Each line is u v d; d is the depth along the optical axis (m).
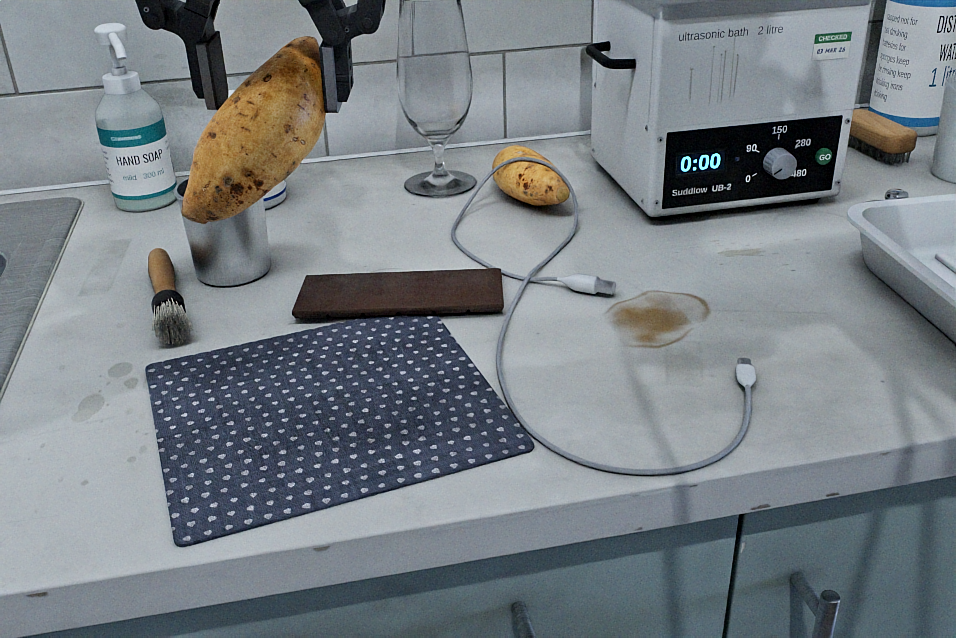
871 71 1.114
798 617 0.646
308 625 0.557
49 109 0.946
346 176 0.985
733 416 0.589
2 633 0.489
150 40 0.935
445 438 0.576
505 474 0.547
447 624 0.580
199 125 0.985
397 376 0.639
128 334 0.707
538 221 0.865
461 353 0.662
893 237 0.767
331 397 0.619
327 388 0.629
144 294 0.764
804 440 0.565
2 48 0.910
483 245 0.824
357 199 0.928
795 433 0.572
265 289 0.764
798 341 0.665
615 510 0.535
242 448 0.574
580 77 1.044
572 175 0.965
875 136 0.958
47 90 0.938
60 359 0.678
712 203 0.845
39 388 0.645
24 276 0.796
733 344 0.665
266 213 0.905
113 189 0.915
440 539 0.519
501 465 0.555
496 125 1.051
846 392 0.608
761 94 0.803
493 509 0.521
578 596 0.591
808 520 0.601
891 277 0.714
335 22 0.469
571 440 0.573
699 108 0.798
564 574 0.579
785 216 0.856
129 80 0.873
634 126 0.843
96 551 0.502
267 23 0.950
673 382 0.625
